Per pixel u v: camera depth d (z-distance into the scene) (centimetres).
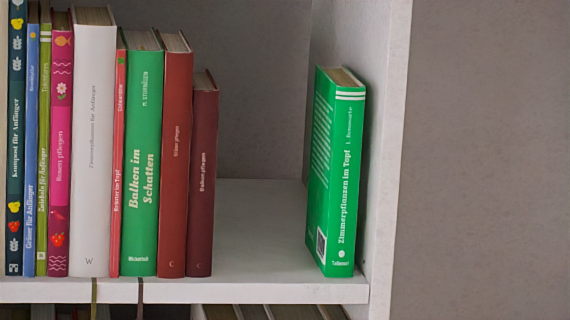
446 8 181.2
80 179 137.8
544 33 183.7
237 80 179.5
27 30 133.9
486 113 184.9
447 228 187.6
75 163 137.5
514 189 187.7
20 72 134.9
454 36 182.1
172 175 138.6
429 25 181.4
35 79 134.9
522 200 188.2
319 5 170.5
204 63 178.5
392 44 137.3
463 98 184.0
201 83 141.9
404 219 186.5
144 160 138.3
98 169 137.7
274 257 149.0
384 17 139.0
